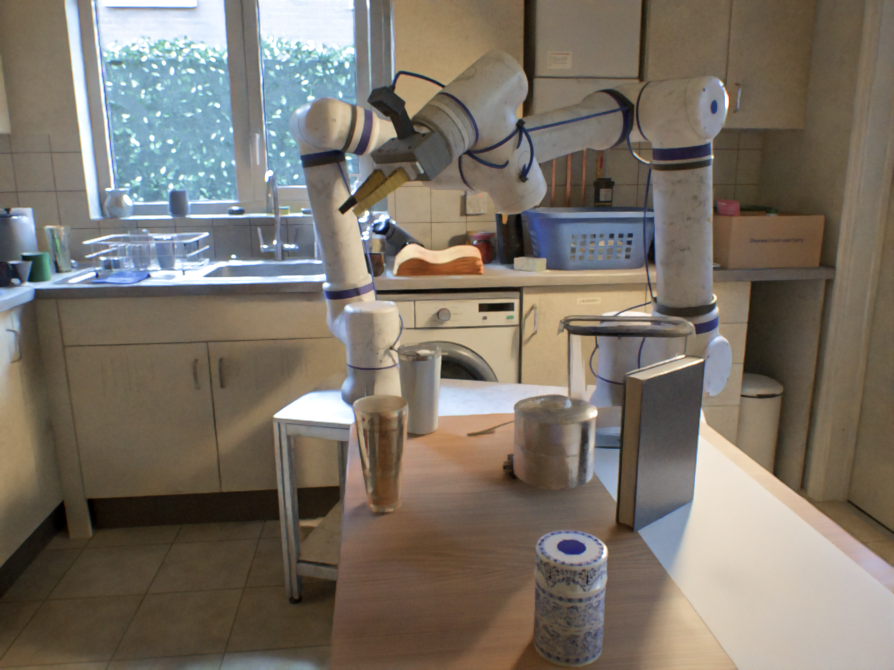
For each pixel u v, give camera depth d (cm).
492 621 80.5
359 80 285.2
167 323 228.3
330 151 197.8
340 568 91.5
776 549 95.0
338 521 223.9
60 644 187.0
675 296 161.4
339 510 231.1
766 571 89.8
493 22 243.9
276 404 239.0
